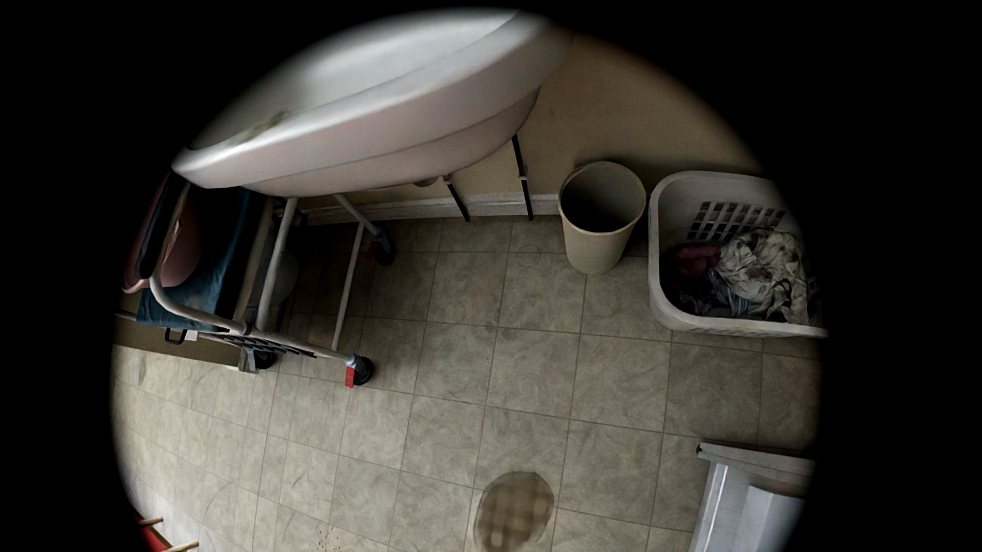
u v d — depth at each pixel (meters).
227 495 1.248
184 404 1.414
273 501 1.167
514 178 0.882
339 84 0.439
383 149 0.258
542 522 0.883
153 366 1.557
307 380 1.192
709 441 0.787
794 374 0.738
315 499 1.111
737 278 0.674
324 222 1.263
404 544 0.991
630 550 0.805
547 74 0.225
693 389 0.816
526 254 1.007
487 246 1.050
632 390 0.863
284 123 0.248
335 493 1.089
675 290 0.761
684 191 0.687
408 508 1.004
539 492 0.896
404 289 1.121
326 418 1.142
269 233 0.806
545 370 0.940
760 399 0.760
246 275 0.676
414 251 1.131
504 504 0.919
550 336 0.949
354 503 1.062
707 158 0.655
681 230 0.808
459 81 0.203
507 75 0.208
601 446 0.866
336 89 0.440
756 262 0.627
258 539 1.168
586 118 0.637
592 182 0.777
